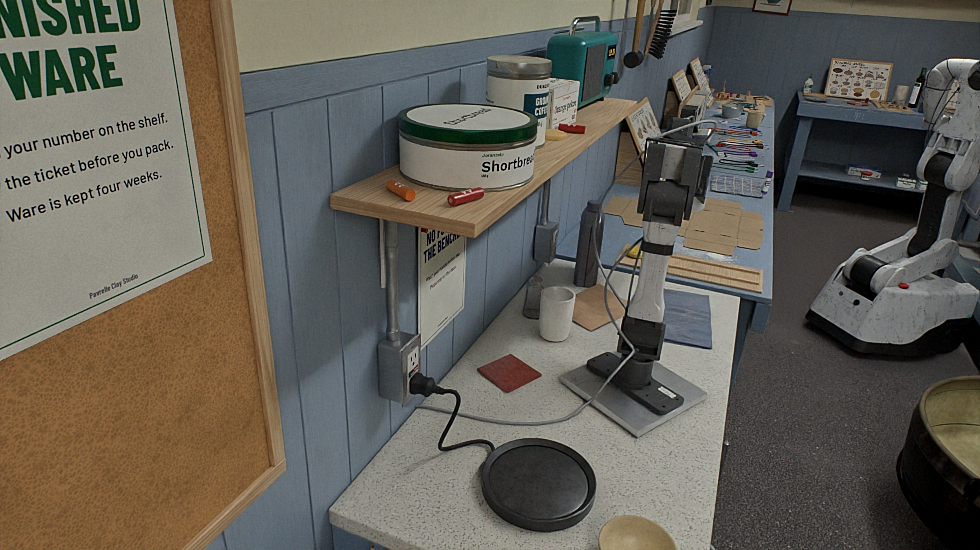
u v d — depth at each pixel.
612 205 2.250
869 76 4.970
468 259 1.238
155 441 0.571
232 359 0.644
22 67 0.401
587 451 1.058
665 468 1.029
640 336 1.161
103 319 0.495
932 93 3.011
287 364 0.758
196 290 0.579
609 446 1.072
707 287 1.685
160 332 0.551
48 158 0.428
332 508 0.918
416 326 1.078
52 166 0.432
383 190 0.780
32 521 0.474
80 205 0.456
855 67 5.012
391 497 0.943
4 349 0.427
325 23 0.692
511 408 1.155
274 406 0.717
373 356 0.957
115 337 0.509
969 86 2.813
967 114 2.813
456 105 0.906
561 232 1.902
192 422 0.610
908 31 4.911
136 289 0.516
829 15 5.079
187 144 0.534
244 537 0.750
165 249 0.535
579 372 1.244
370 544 0.907
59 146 0.433
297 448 0.816
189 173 0.542
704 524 0.925
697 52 4.662
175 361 0.574
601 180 2.306
